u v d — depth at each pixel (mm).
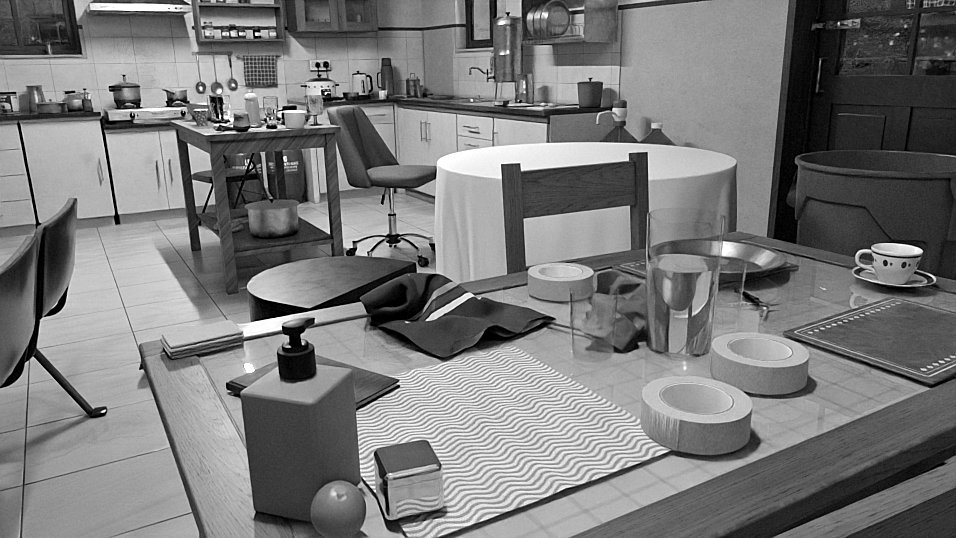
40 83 5548
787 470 742
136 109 5486
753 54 3797
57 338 3248
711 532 648
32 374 2871
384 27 6812
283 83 6455
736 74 3909
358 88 6479
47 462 2225
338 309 1257
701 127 4175
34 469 2188
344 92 6341
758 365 903
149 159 5547
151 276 4185
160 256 4624
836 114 3660
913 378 945
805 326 1121
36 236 1779
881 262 1310
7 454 2276
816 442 795
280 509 677
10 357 1568
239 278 4110
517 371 990
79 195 5366
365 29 6414
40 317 1925
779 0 3618
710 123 4114
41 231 1875
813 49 3669
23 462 2228
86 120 5279
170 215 5770
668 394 851
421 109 5989
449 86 6710
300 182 6214
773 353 984
